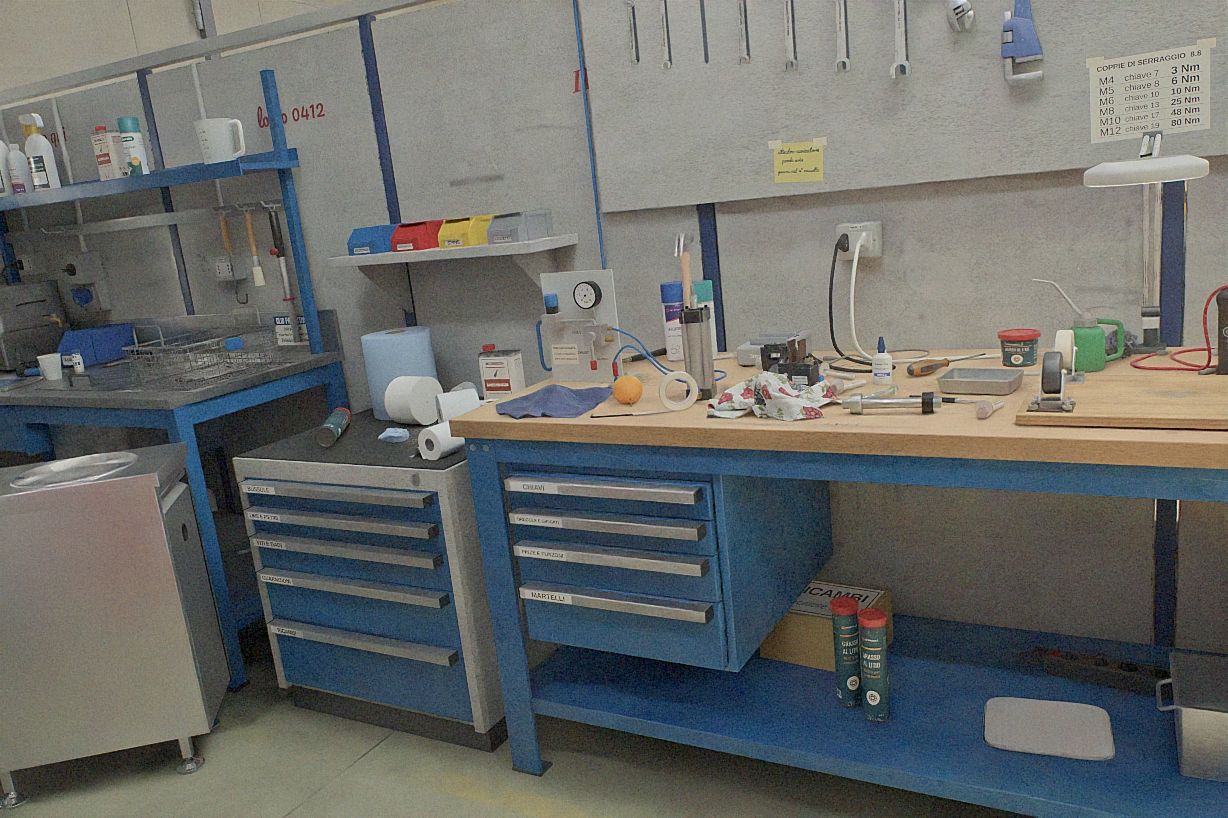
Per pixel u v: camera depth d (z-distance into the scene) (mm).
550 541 2141
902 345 2374
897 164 2229
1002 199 2184
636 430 1937
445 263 2986
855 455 1752
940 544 2454
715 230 2538
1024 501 2327
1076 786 1780
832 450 1748
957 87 2128
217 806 2363
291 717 2744
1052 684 2118
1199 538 2164
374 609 2489
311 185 3171
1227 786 1736
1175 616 2418
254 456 2587
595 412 2081
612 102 2532
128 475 2325
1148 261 2076
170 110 3400
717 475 1922
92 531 2323
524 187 2781
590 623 2144
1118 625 2294
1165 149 1971
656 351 2623
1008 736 1928
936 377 2054
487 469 2176
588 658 2465
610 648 2135
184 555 2491
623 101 2516
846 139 2269
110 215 3700
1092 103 2012
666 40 2396
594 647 2156
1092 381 1793
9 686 2359
